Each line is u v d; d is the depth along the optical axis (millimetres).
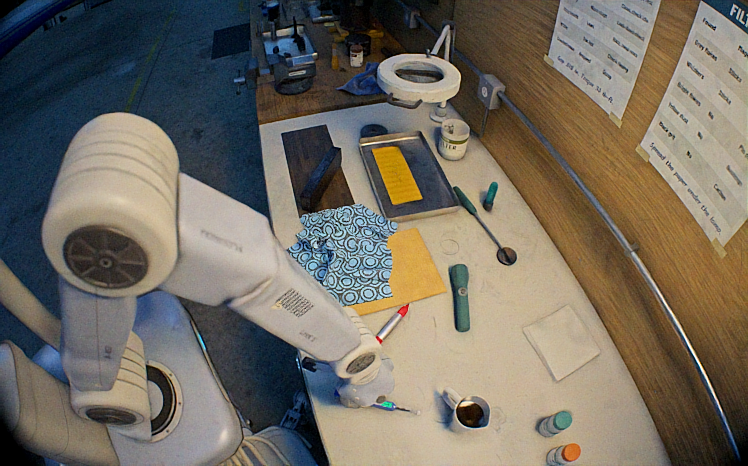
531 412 744
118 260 191
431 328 887
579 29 738
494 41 1092
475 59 1232
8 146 2887
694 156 535
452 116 1447
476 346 856
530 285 967
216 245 244
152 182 202
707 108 477
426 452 692
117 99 3302
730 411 451
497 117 1203
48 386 330
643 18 551
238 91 1401
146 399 369
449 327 889
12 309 335
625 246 737
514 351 846
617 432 686
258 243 283
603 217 793
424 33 1558
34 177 2520
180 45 4107
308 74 1525
